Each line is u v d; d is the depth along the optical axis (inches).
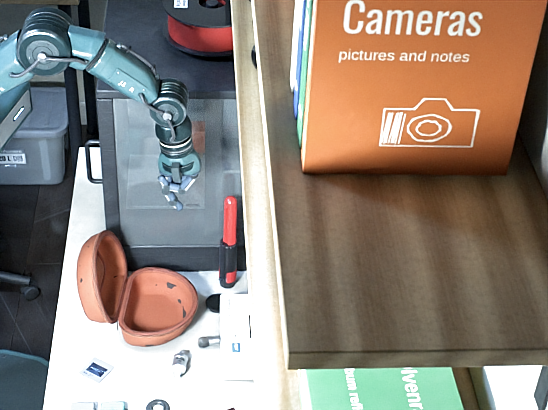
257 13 46.36
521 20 33.89
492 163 37.56
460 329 31.77
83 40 67.30
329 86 35.12
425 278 33.46
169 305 85.19
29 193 144.73
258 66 43.51
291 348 30.79
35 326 125.25
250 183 57.47
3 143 79.98
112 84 68.96
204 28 79.14
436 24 33.83
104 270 84.31
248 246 53.40
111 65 68.06
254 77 65.93
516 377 40.73
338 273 33.43
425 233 35.20
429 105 35.82
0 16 146.38
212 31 79.28
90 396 77.74
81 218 93.51
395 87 35.28
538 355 31.48
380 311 32.19
